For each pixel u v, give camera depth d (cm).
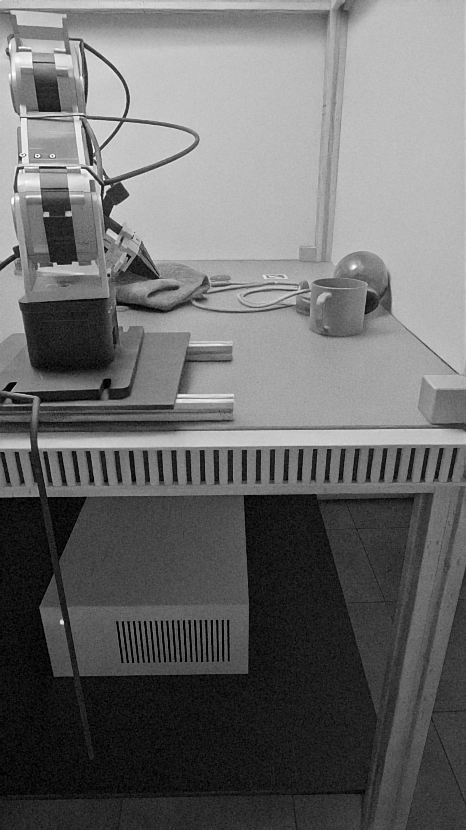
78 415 48.8
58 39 64.1
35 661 102.7
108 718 92.0
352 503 192.2
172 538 109.5
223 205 133.1
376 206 93.7
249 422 49.0
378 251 92.6
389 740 69.0
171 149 127.6
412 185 75.3
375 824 76.8
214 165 129.2
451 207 62.2
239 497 123.2
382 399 53.9
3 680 98.9
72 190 48.3
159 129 125.7
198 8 112.8
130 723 91.2
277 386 57.2
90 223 49.0
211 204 132.9
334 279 78.5
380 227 91.3
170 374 53.2
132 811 99.8
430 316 69.0
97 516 116.5
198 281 93.3
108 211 89.2
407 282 77.7
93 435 47.3
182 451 45.7
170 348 61.0
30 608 115.2
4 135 125.7
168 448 45.5
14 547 133.9
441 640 61.4
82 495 52.2
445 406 47.9
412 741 69.1
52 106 60.5
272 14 116.5
